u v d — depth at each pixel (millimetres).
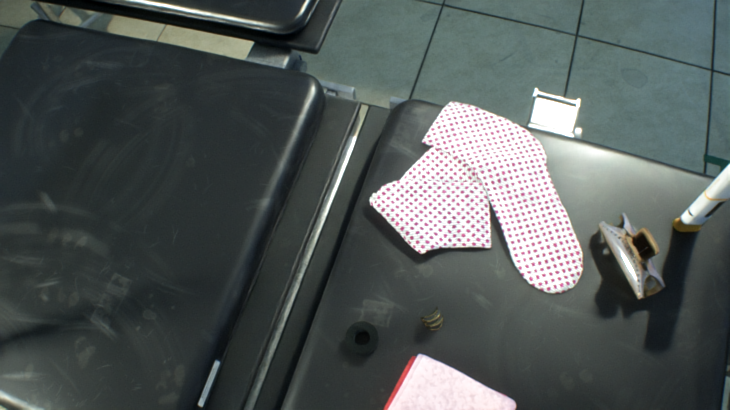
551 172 671
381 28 1851
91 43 810
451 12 1857
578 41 1778
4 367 629
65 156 735
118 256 670
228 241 670
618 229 610
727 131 1616
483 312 615
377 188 680
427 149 696
